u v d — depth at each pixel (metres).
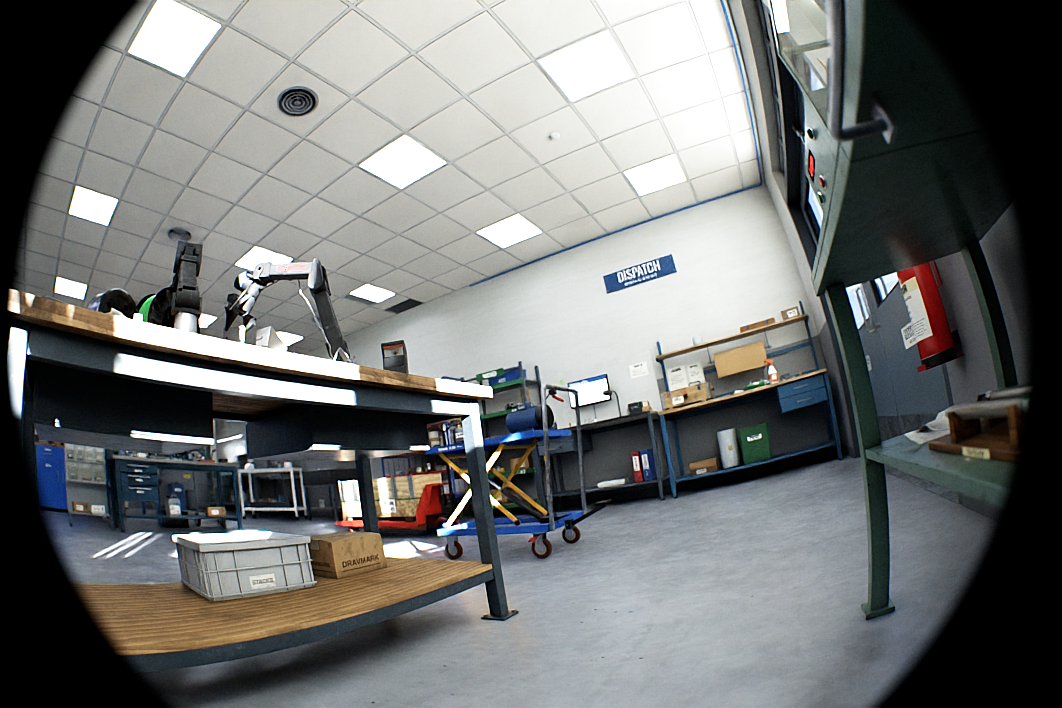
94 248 3.458
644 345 5.213
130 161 2.614
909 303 1.099
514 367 5.508
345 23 2.227
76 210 2.772
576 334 5.674
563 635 1.181
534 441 3.086
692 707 0.610
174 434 0.860
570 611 1.412
